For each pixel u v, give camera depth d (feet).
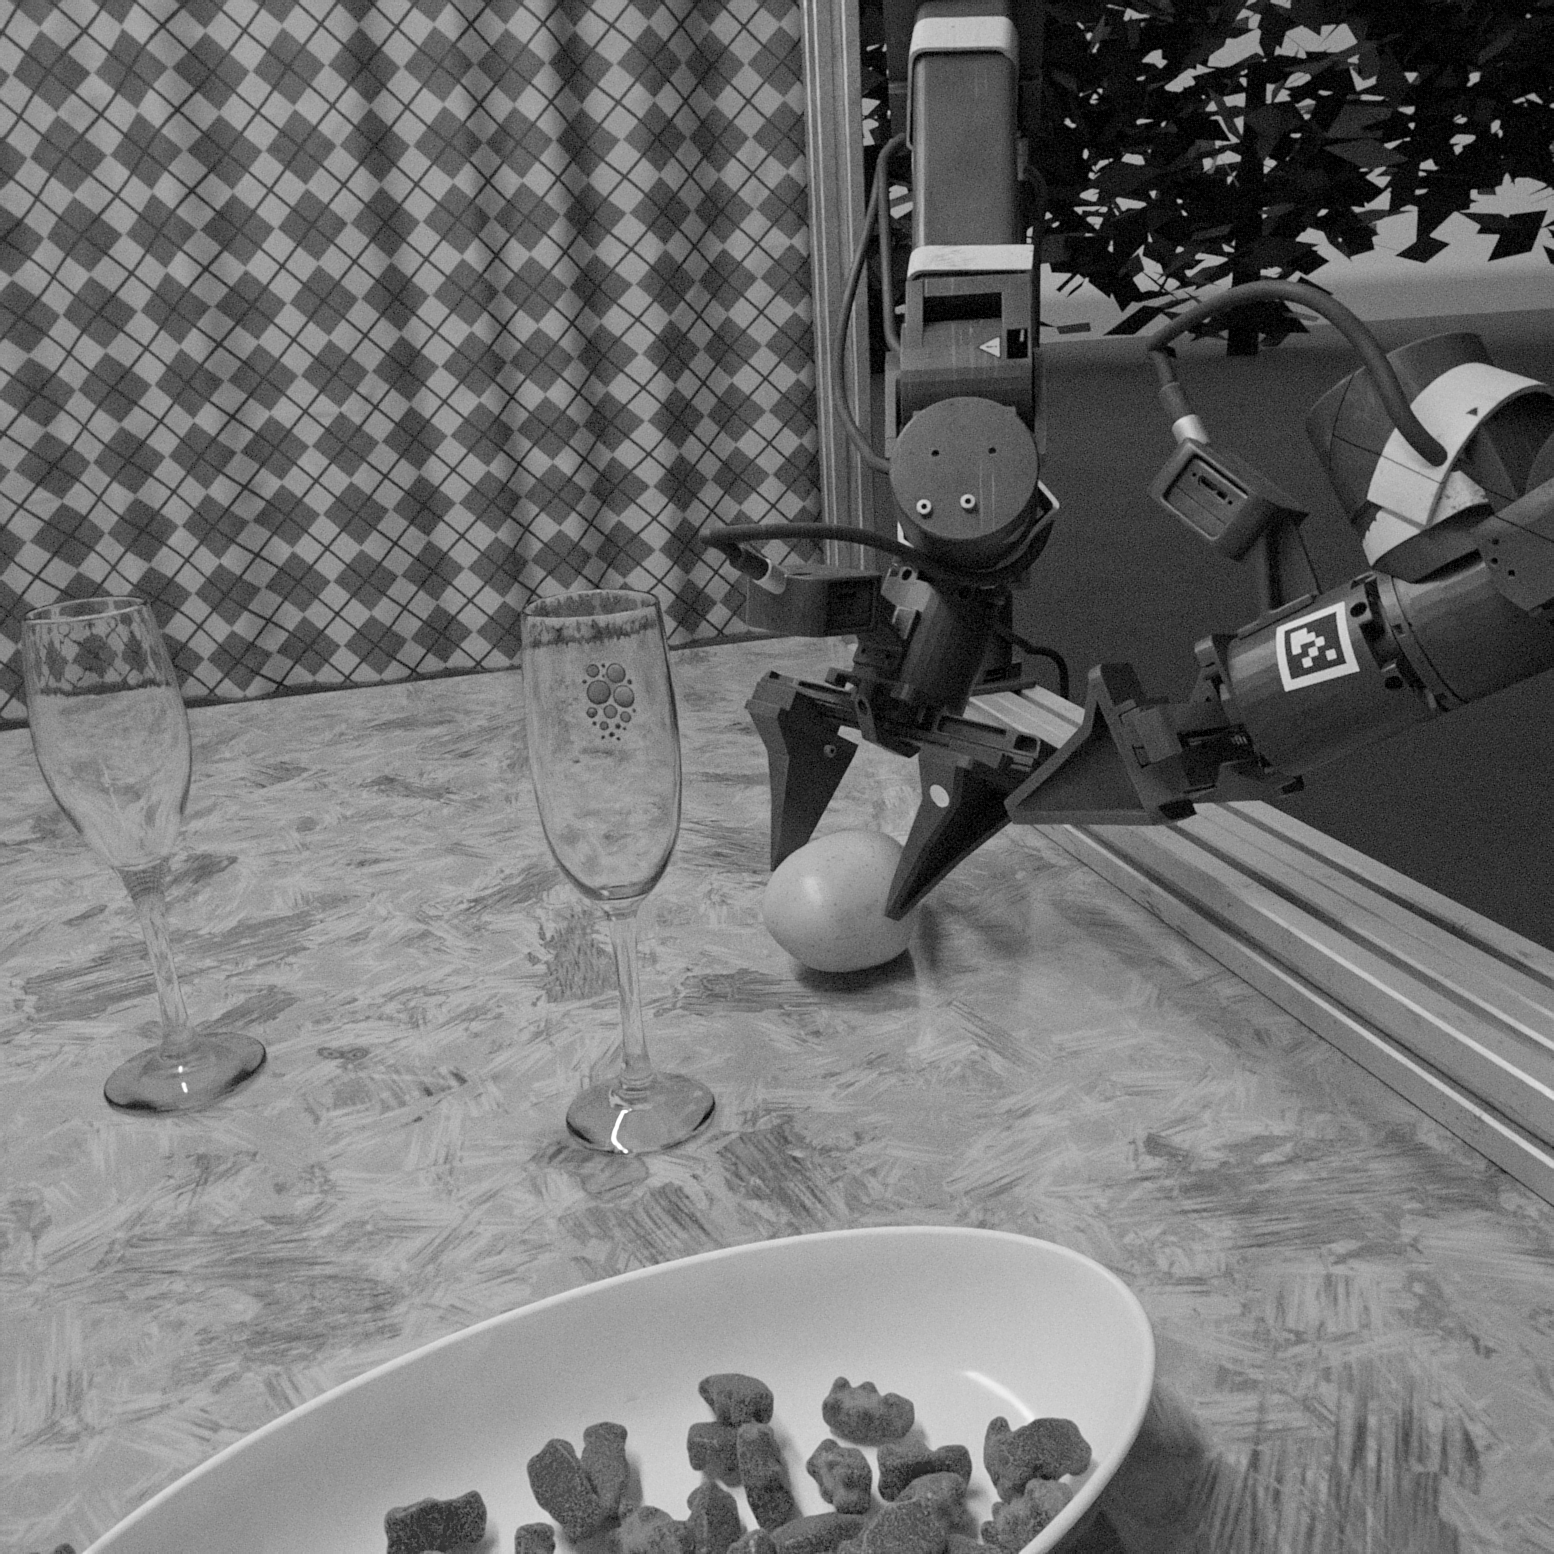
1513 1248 1.436
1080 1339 1.219
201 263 3.600
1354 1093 1.725
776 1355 1.268
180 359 3.646
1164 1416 1.248
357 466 3.831
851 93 3.759
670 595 4.204
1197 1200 1.541
